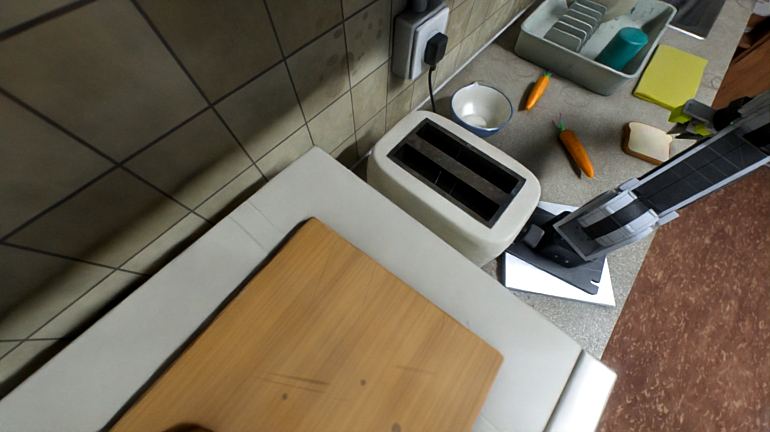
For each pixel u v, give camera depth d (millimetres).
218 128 283
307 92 349
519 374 198
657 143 624
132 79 202
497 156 380
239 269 226
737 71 1516
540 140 638
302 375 181
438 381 181
